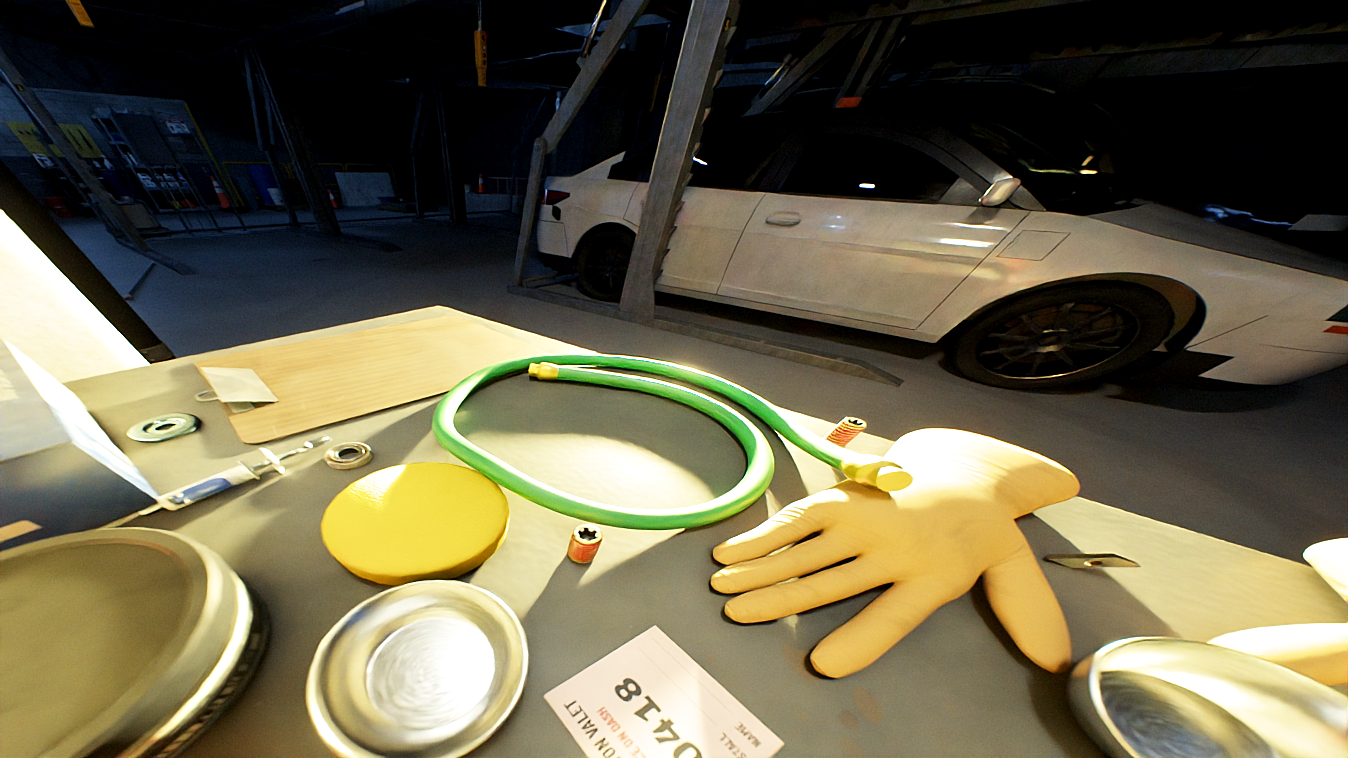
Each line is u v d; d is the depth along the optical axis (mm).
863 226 2065
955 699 155
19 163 7155
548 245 3415
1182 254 1559
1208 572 206
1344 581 190
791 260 2335
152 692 112
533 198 2817
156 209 8494
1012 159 2439
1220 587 199
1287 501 1409
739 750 139
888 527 187
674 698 153
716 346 2568
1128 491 1442
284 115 4776
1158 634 178
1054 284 1952
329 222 5753
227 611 140
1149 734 142
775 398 1993
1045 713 151
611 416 327
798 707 151
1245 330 1562
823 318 2449
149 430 295
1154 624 182
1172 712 145
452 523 197
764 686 157
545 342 463
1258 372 1615
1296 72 4081
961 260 1905
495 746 140
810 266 2295
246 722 145
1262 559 213
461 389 334
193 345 2459
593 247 3134
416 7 3361
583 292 3632
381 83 8851
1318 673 150
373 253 5070
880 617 166
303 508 235
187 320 2843
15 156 7082
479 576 198
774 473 268
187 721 130
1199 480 1500
